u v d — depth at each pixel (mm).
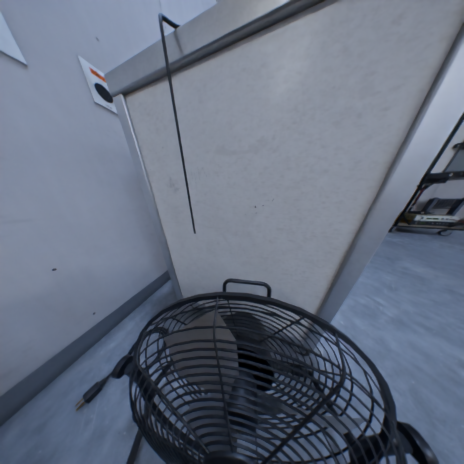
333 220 222
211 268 402
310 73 162
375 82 147
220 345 203
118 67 234
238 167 242
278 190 234
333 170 194
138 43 525
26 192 319
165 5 620
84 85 393
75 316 433
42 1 311
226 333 203
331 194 207
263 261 316
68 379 400
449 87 128
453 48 122
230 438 137
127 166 537
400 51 134
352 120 166
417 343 487
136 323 574
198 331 198
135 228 601
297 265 286
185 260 435
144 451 286
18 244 316
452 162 1385
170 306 192
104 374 410
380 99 151
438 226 1664
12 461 277
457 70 123
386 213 187
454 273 907
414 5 121
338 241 234
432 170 1475
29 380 354
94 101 417
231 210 287
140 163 316
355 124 166
